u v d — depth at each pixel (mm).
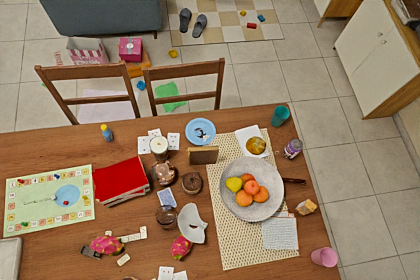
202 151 1140
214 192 1263
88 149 1287
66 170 1239
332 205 2075
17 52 2342
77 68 1299
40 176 1219
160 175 1159
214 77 2419
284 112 1376
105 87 2287
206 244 1175
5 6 2518
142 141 1324
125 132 1335
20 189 1190
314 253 1161
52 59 2346
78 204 1188
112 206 1200
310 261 1185
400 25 1894
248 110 1442
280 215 1244
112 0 2024
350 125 2357
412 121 2235
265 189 1199
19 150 1256
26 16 2495
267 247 1176
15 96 2185
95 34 2485
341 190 2127
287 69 2525
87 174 1240
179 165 1296
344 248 1963
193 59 2473
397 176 2215
